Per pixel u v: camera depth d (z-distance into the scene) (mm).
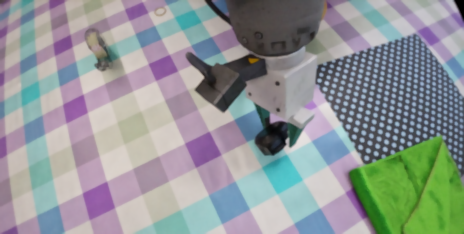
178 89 455
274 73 261
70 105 457
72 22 556
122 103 451
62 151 419
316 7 205
